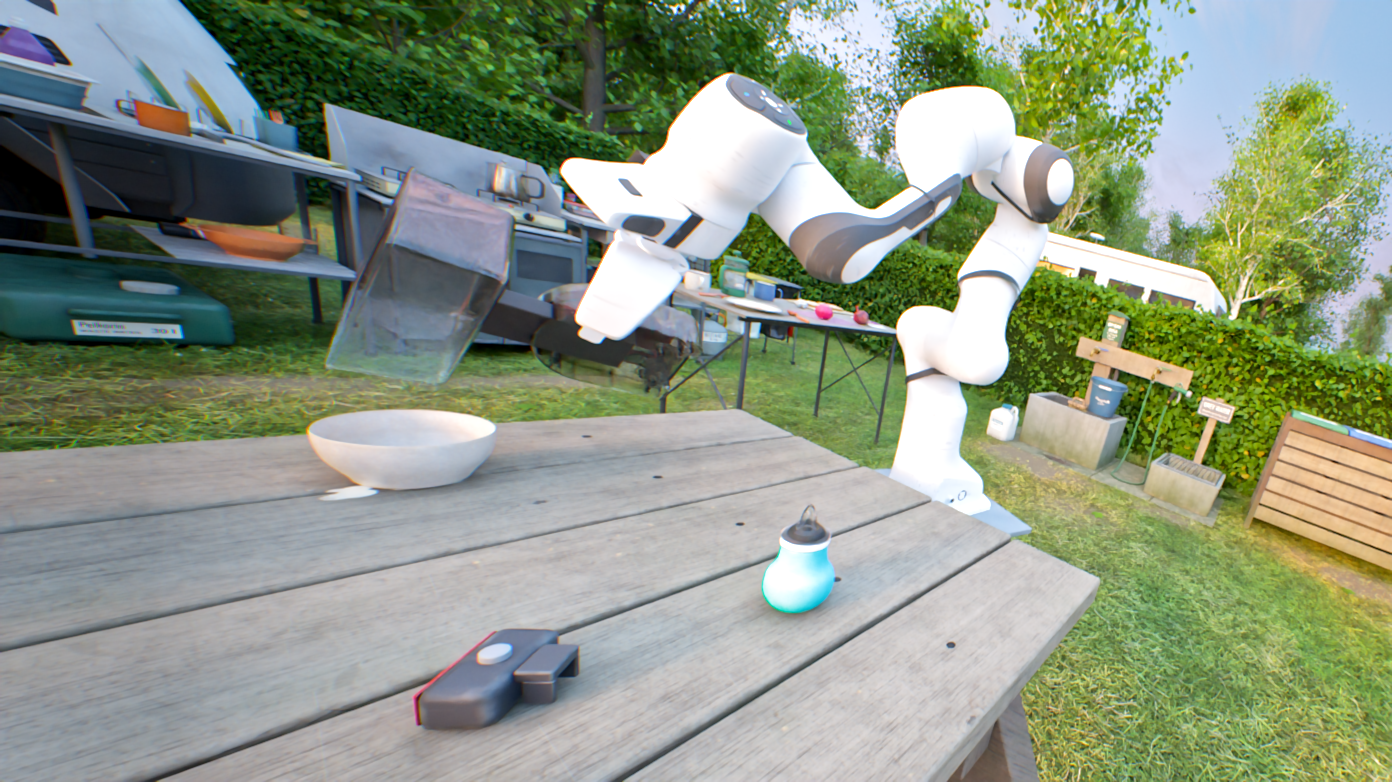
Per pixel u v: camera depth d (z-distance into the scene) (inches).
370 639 12.00
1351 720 64.34
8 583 10.92
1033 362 177.42
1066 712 53.14
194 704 9.83
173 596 11.65
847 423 120.90
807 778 11.84
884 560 21.31
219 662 10.64
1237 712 60.36
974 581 21.75
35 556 11.62
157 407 56.44
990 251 33.38
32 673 9.57
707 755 11.69
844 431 113.92
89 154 70.67
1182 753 52.33
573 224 102.25
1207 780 49.93
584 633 13.82
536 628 13.54
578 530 17.66
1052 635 19.85
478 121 190.24
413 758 10.02
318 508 15.31
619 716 11.96
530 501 18.41
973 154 27.53
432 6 241.62
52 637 10.32
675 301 122.88
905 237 25.27
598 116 337.02
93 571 11.67
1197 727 55.58
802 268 208.04
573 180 16.76
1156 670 64.28
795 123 19.12
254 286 97.02
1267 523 139.71
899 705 14.53
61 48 67.26
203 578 12.25
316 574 13.21
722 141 17.77
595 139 222.40
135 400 57.41
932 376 35.16
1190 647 69.98
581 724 11.54
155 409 57.25
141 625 10.88
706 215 19.07
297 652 11.26
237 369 68.89
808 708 13.60
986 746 18.50
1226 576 98.78
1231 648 74.33
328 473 16.86
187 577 12.16
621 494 20.42
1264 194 481.71
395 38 236.28
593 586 15.47
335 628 12.01
